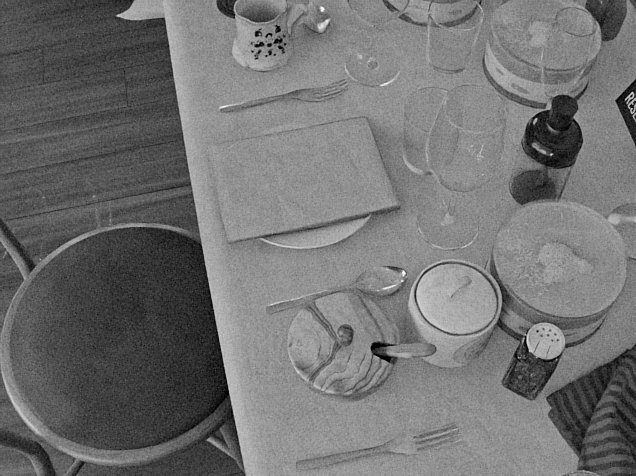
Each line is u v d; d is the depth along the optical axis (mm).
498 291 880
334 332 853
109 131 2025
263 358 912
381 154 1069
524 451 864
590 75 1156
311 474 846
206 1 1214
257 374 901
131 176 1953
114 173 1957
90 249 1287
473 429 877
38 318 1218
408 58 1161
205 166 1047
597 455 834
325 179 1014
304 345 848
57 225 1876
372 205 996
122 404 1150
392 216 1019
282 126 1065
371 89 1128
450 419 883
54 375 1170
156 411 1149
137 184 1941
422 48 1172
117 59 2156
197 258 1285
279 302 949
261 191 1003
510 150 1078
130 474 1575
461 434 874
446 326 854
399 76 1142
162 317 1223
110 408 1147
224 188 1004
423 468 854
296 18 1199
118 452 1137
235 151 1035
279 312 945
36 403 1155
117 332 1207
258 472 844
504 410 889
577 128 945
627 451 832
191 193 1930
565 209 943
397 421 881
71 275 1258
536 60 1068
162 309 1230
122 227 1336
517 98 1116
